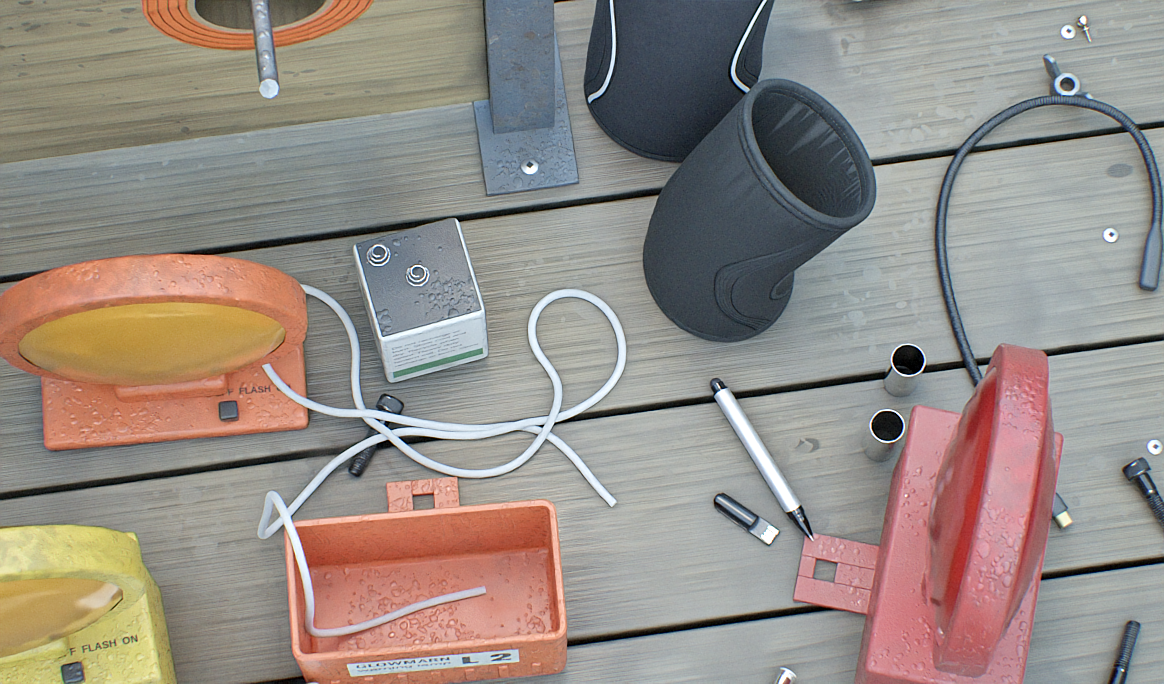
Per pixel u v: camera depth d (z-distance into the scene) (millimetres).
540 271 1942
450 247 1840
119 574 1613
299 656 1751
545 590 1876
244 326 1775
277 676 1865
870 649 1742
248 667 1867
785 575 1885
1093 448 1909
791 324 1932
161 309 1741
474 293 1831
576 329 1930
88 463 1904
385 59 1843
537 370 1922
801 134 1854
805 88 1833
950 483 1628
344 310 1933
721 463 1905
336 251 1945
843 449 1908
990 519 1571
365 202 1955
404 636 1868
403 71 1866
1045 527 1627
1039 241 1949
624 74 1879
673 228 1844
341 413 1895
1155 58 1986
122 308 1737
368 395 1917
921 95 1977
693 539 1891
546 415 1914
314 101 1892
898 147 1967
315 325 1931
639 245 1947
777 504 1898
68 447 1898
